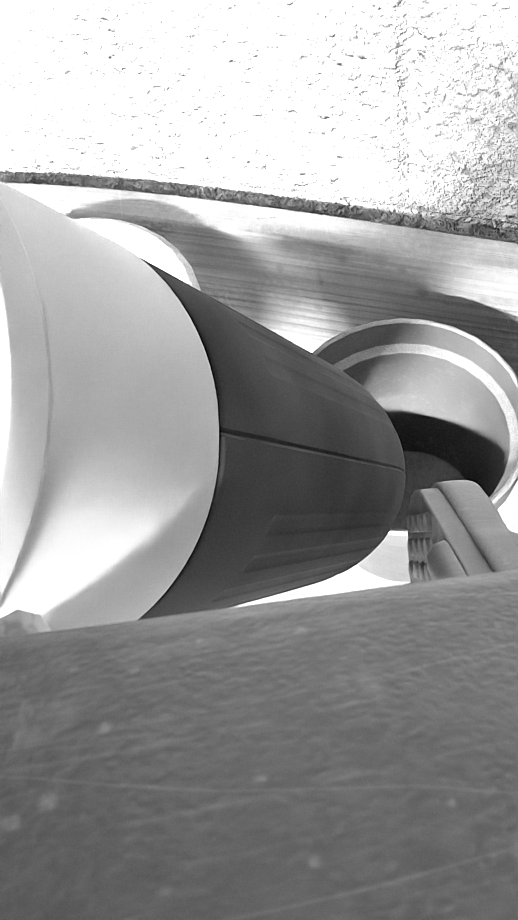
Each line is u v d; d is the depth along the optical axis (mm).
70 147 381
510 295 369
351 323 409
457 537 105
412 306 388
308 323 415
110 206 370
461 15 291
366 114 340
